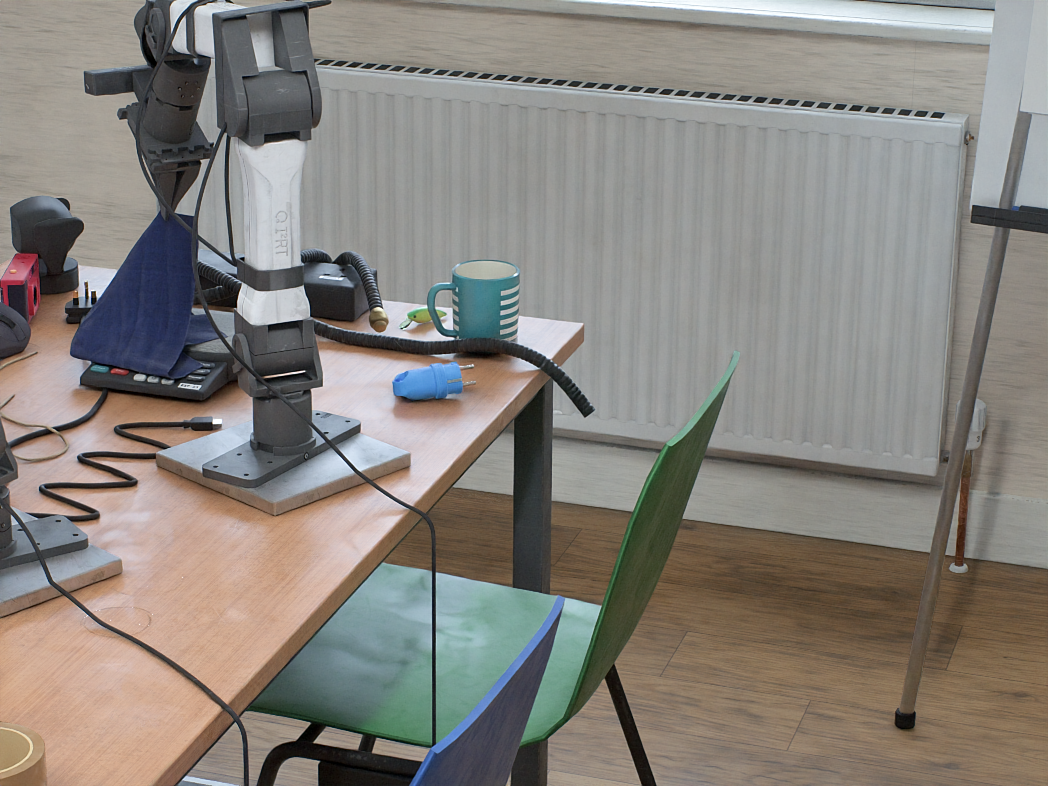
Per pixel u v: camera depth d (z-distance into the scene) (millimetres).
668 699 3735
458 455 2693
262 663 2228
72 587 2360
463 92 4143
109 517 2528
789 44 4039
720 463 4307
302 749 2716
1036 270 4035
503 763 2224
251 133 2501
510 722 2172
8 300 3046
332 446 2560
